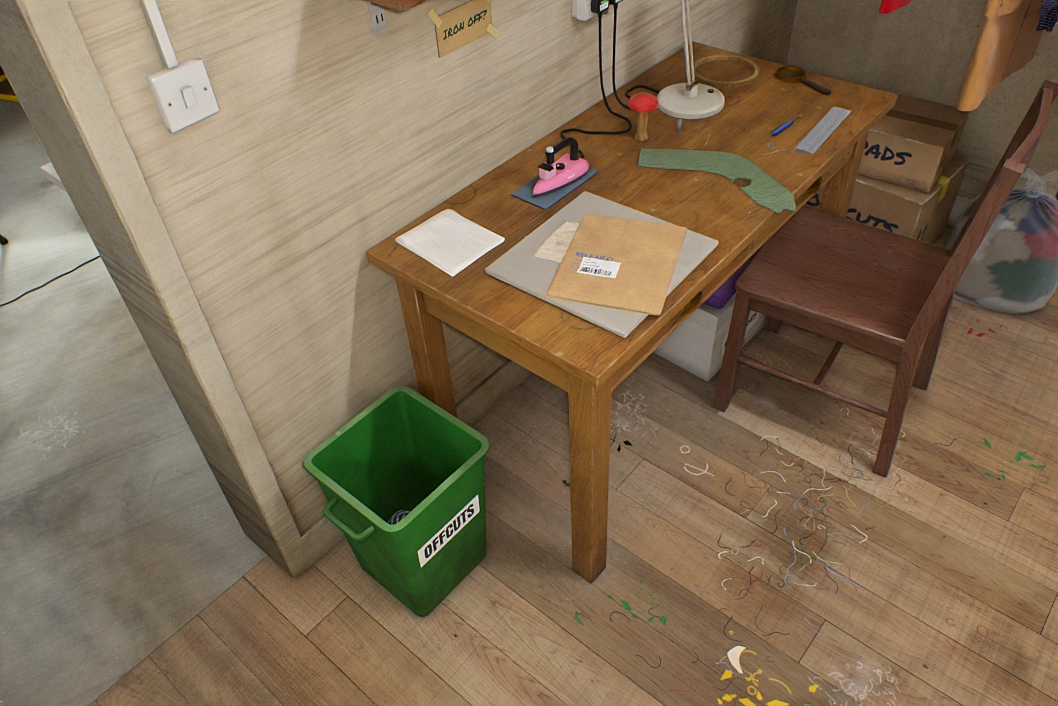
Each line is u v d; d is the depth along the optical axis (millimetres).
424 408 1807
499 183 1817
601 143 1923
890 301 1914
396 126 1604
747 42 2636
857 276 1987
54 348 2641
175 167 1278
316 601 1922
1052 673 1708
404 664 1798
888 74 2731
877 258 2035
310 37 1366
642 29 2131
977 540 1949
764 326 2540
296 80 1381
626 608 1867
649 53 2207
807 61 2893
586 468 1623
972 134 2659
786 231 2138
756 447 2191
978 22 2465
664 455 2187
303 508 1892
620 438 2238
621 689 1732
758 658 1765
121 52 1141
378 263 1647
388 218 1698
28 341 2674
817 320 1929
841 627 1807
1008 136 2590
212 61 1250
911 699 1685
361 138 1547
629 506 2073
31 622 1921
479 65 1712
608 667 1769
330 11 1375
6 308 2810
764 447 2190
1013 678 1705
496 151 1879
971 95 2059
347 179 1564
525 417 2314
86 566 2027
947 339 2454
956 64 2572
